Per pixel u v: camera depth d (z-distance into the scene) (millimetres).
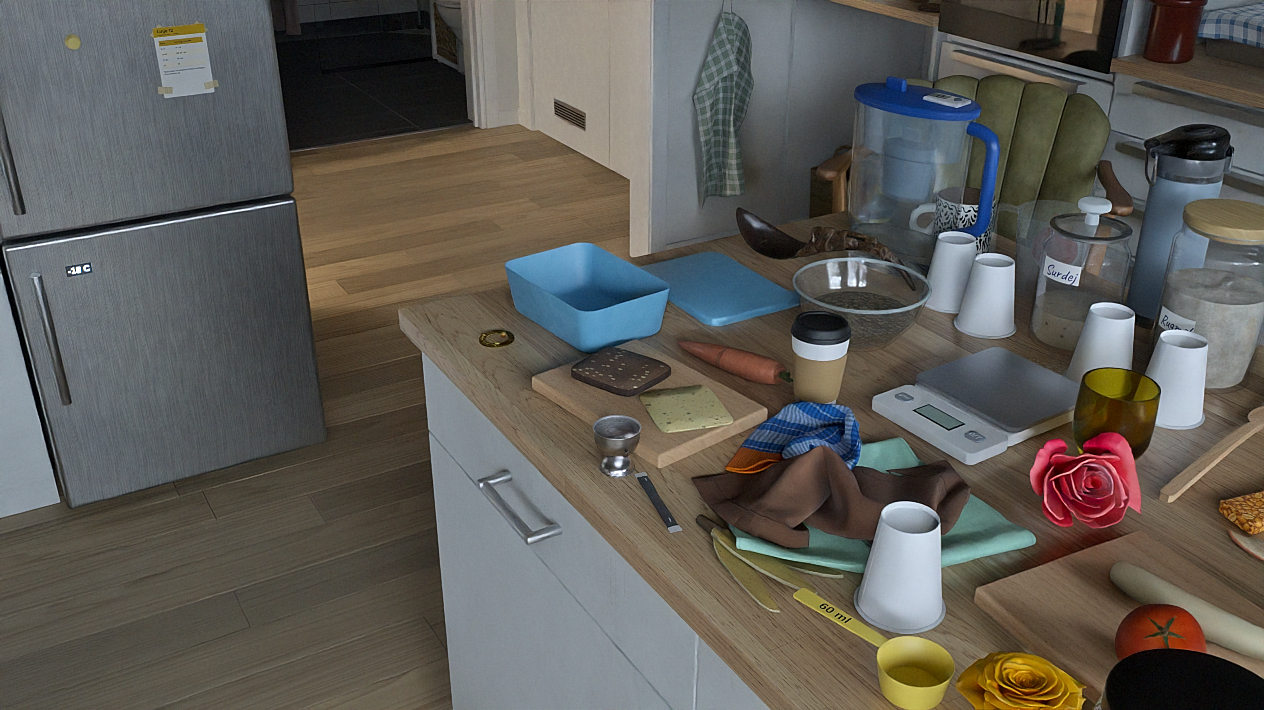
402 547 2646
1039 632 988
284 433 2896
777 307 1593
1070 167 2909
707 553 1115
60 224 2447
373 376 3367
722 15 3769
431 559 2606
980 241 1743
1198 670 750
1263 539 1136
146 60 2406
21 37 2278
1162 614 920
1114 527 1153
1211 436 1306
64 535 2685
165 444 2752
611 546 1223
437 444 1656
